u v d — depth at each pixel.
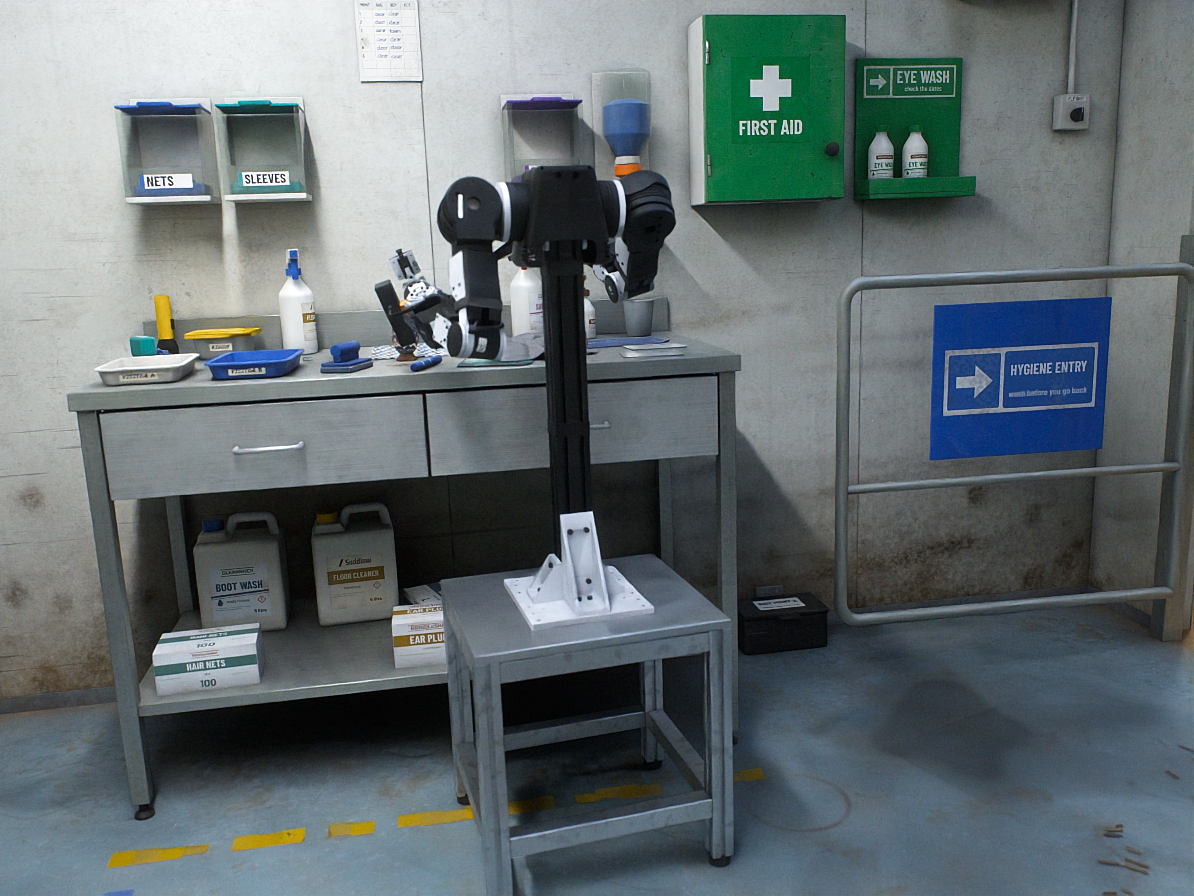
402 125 2.466
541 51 2.492
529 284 2.457
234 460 1.946
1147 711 2.350
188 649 2.059
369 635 2.338
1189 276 2.483
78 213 2.372
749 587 2.869
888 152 2.616
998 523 2.976
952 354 2.441
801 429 2.806
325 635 2.348
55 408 2.445
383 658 2.204
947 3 2.653
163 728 2.447
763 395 2.767
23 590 2.511
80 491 2.491
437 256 2.540
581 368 1.760
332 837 1.966
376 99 2.444
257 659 2.090
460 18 2.443
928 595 2.979
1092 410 2.524
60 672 2.566
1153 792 2.016
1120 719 2.317
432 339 1.727
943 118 2.696
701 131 2.487
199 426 1.922
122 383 1.939
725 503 2.152
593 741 2.305
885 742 2.252
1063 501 3.002
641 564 2.047
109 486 1.913
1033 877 1.768
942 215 2.762
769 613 2.733
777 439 2.799
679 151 2.600
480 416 2.016
